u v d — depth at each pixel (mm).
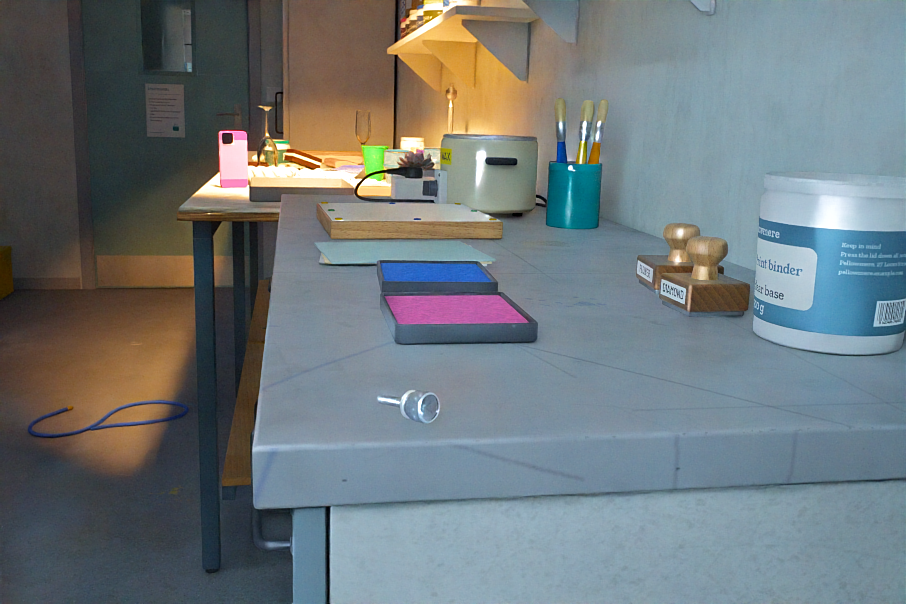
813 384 599
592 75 1635
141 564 2136
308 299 818
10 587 2017
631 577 523
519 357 643
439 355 642
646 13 1385
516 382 583
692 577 530
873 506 542
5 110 5007
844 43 890
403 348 658
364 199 1727
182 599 1990
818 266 667
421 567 498
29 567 2106
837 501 537
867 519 543
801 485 530
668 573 527
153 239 5287
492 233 1255
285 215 1460
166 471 2683
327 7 4509
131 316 4632
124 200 5214
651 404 546
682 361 646
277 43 5185
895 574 555
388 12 4566
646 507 515
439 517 494
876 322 668
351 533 487
